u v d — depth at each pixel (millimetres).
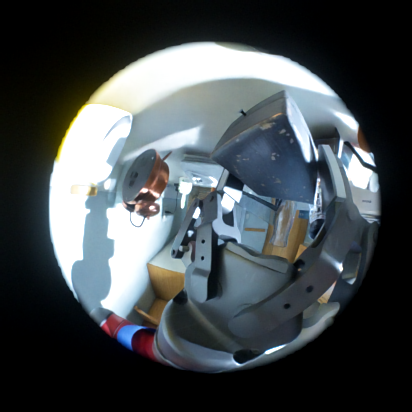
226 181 63
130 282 237
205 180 283
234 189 71
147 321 182
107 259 154
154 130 91
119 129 53
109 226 189
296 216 1301
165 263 472
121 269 210
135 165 143
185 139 123
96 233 129
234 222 69
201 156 164
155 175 127
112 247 191
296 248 1338
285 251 1326
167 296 421
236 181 71
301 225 1317
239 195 76
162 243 644
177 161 217
